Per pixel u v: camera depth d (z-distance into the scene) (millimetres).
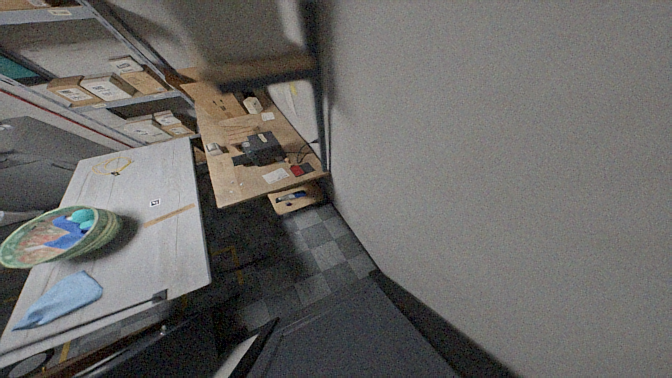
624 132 92
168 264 701
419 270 504
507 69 118
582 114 101
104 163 1068
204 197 1724
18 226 1556
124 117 1416
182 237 770
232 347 931
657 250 104
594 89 93
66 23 898
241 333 1040
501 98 129
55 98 1154
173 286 652
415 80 182
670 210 93
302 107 645
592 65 90
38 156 1113
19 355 541
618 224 112
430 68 162
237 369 712
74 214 695
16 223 1574
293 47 307
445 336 467
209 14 204
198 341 791
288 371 614
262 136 779
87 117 1098
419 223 347
